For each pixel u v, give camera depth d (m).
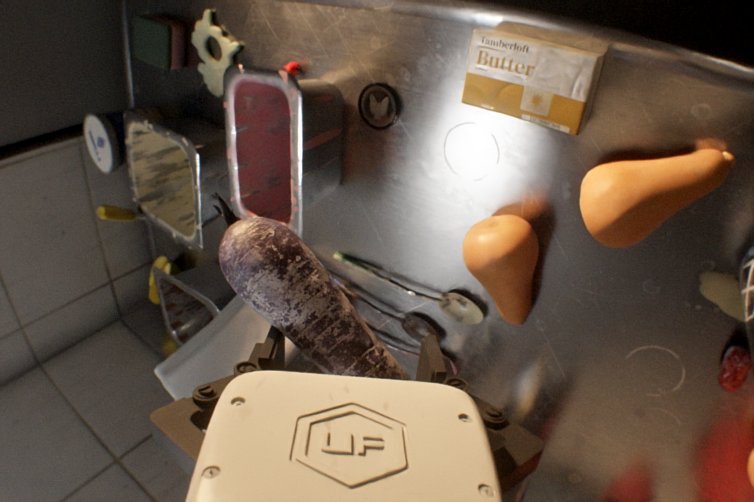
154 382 0.770
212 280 0.689
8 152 0.624
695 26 0.879
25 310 0.712
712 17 0.848
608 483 0.470
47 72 0.621
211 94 0.592
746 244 0.302
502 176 0.407
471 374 0.526
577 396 0.451
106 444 0.646
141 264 0.912
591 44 0.315
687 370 0.369
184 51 0.586
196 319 0.775
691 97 0.289
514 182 0.403
